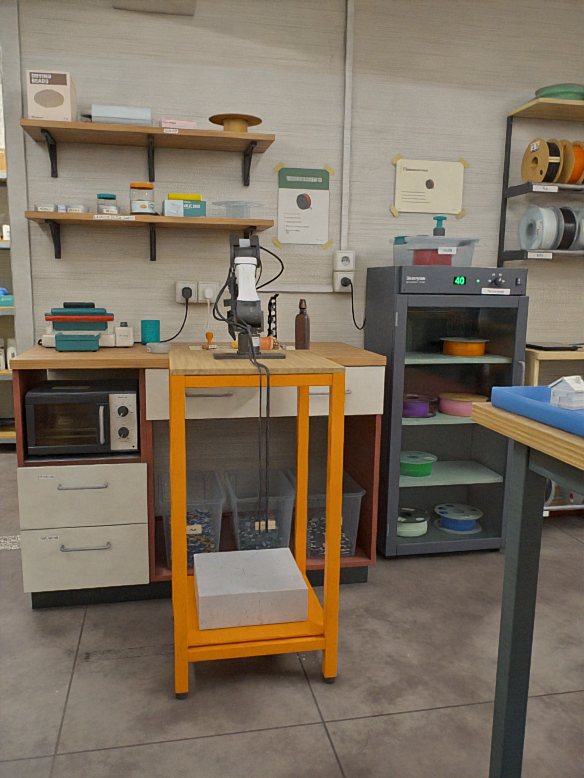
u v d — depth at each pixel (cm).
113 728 160.1
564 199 287.0
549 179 264.8
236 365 164.7
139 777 144.4
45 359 197.9
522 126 277.6
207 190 256.5
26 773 145.0
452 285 242.8
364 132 264.8
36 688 175.2
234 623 179.0
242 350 178.7
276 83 254.9
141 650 194.0
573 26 274.7
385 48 260.9
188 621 182.1
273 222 239.0
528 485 101.8
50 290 251.1
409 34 261.9
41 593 217.1
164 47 244.8
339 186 266.5
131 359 202.9
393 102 265.1
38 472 203.5
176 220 232.1
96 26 239.1
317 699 172.4
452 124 271.5
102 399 206.6
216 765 148.3
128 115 226.5
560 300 294.9
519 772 110.8
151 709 167.4
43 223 244.2
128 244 254.0
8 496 329.5
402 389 245.1
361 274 274.5
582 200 288.8
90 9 237.7
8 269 426.9
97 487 204.2
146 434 210.2
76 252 250.7
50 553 208.5
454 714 167.3
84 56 239.9
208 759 150.2
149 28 242.7
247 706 169.2
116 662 187.7
